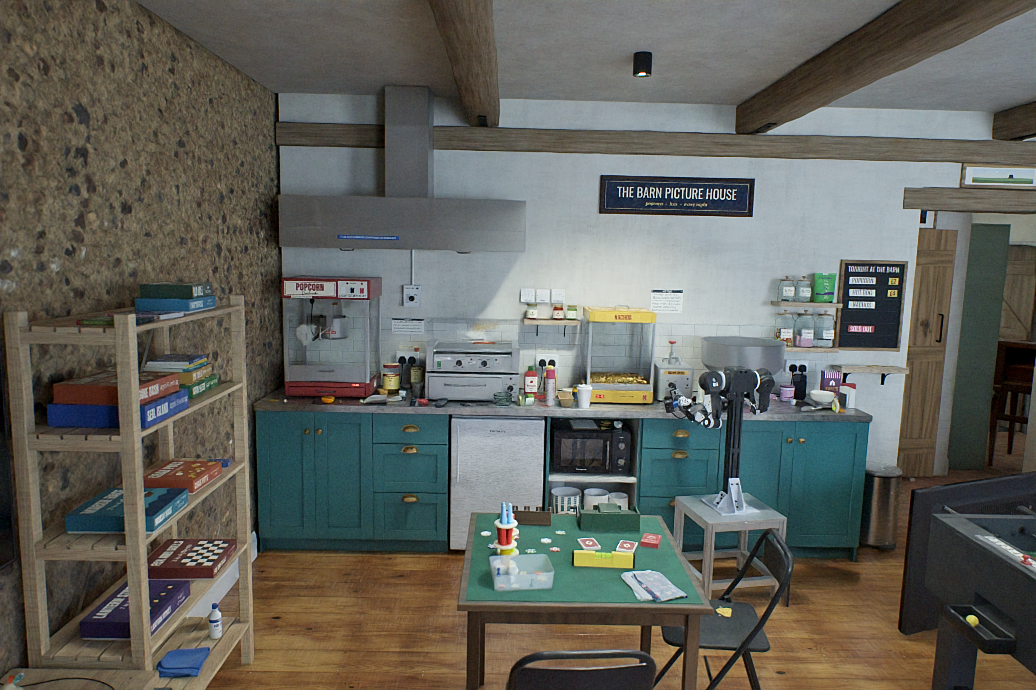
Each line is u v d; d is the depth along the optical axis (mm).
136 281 2924
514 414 4206
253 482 4318
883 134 4654
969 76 3770
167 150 3149
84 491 2590
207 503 3660
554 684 1914
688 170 4668
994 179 4692
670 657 3317
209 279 3632
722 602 2895
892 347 4828
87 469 2594
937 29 2470
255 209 4265
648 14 2908
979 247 6133
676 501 4086
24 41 2215
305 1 2847
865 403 4890
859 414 4261
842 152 4603
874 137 4595
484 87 3498
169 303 2585
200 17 3079
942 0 2413
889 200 4711
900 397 4887
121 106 2785
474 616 2286
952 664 2622
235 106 3922
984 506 3563
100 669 2242
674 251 4736
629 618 2304
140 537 2192
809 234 4733
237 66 3914
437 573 4121
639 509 4319
